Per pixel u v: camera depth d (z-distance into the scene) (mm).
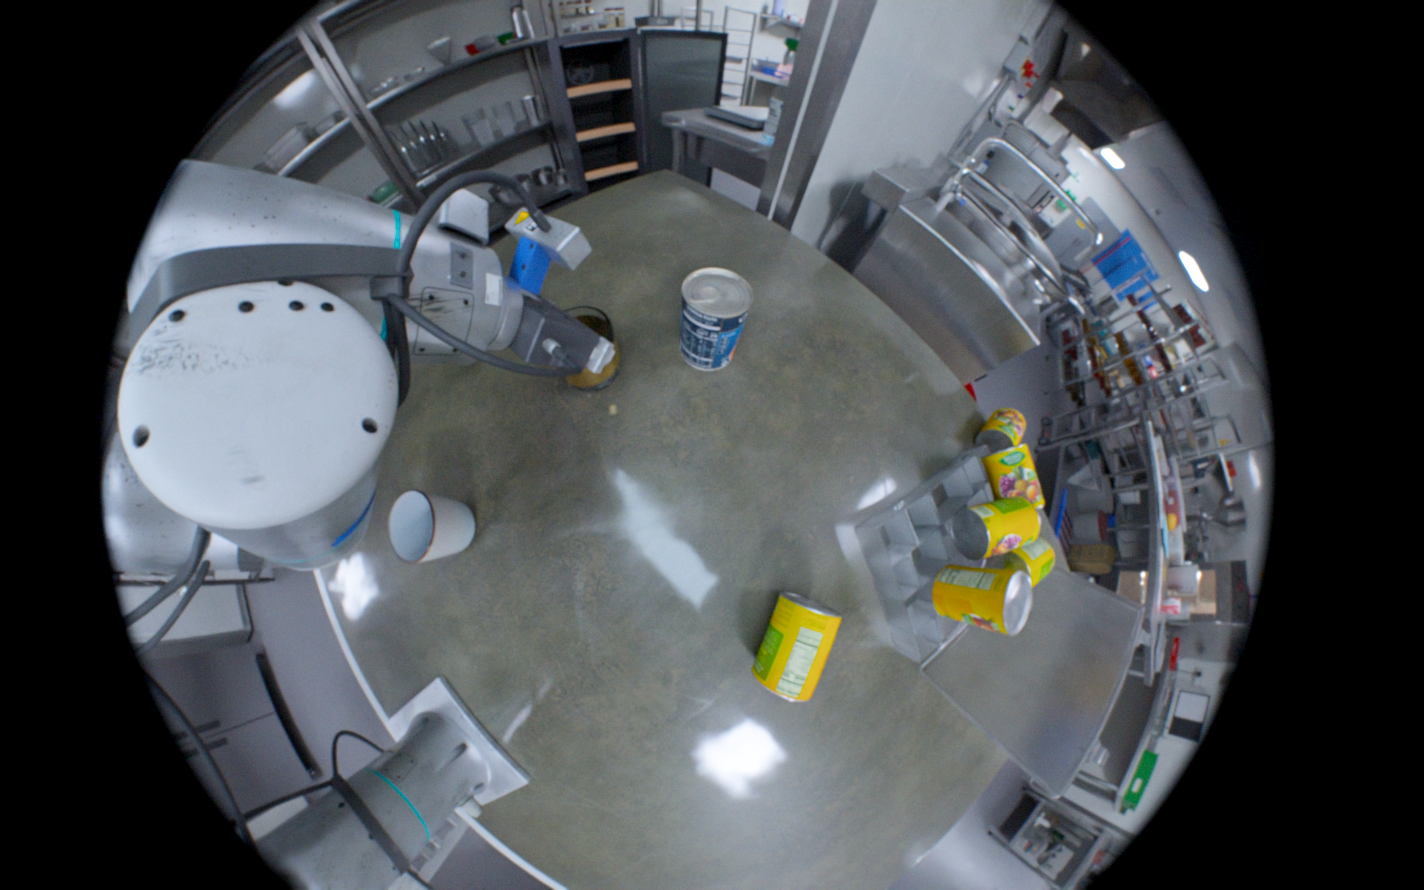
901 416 371
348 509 65
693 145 630
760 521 319
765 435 349
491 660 254
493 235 1553
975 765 199
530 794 197
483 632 263
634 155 1104
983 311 352
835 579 303
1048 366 1629
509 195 1258
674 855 177
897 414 371
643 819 199
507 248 440
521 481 317
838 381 379
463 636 258
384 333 88
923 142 438
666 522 314
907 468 348
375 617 245
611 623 280
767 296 417
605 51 589
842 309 423
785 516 322
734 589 297
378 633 238
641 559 301
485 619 268
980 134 384
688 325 297
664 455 335
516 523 303
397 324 87
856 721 248
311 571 822
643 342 378
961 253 322
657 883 151
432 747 163
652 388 359
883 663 272
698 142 609
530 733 230
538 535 301
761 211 530
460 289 113
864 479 340
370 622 241
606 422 343
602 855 169
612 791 212
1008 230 314
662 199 498
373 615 245
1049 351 1722
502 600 277
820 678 268
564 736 233
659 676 265
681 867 167
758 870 163
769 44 1076
